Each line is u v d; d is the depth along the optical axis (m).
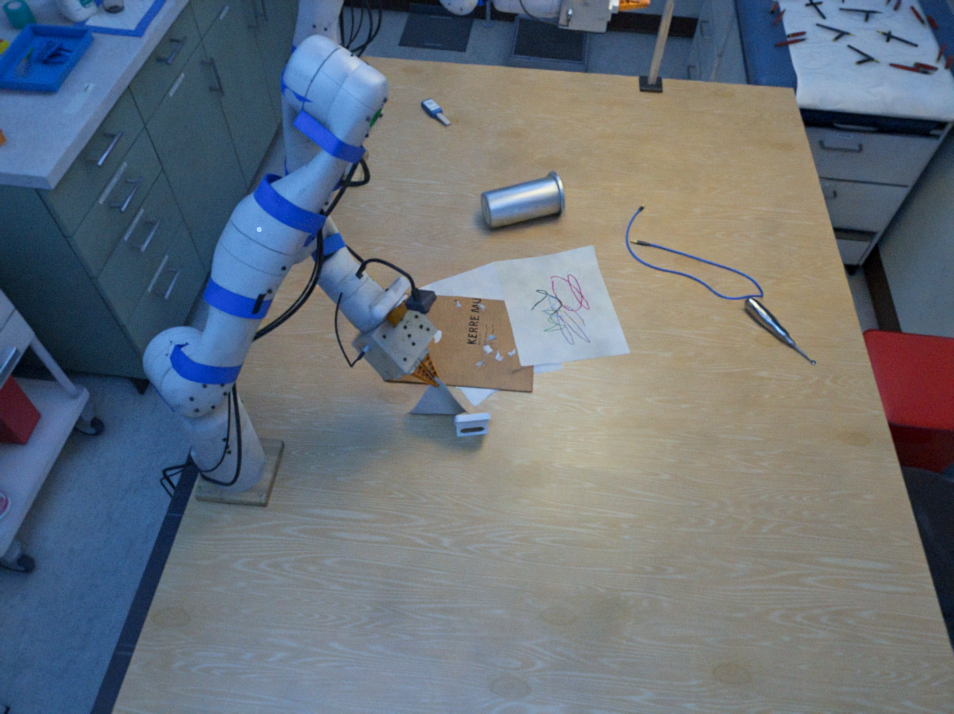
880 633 1.091
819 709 1.026
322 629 1.072
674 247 1.566
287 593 1.102
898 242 2.559
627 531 1.176
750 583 1.131
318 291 1.464
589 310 1.452
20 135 1.696
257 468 1.169
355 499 1.197
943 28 2.255
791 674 1.052
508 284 1.487
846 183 2.390
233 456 1.097
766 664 1.060
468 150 1.743
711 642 1.076
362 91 0.804
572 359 1.379
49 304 2.007
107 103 1.808
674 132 1.806
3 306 1.736
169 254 2.251
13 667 1.854
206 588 1.104
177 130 2.213
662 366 1.375
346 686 1.027
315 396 1.315
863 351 1.410
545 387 1.340
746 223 1.617
